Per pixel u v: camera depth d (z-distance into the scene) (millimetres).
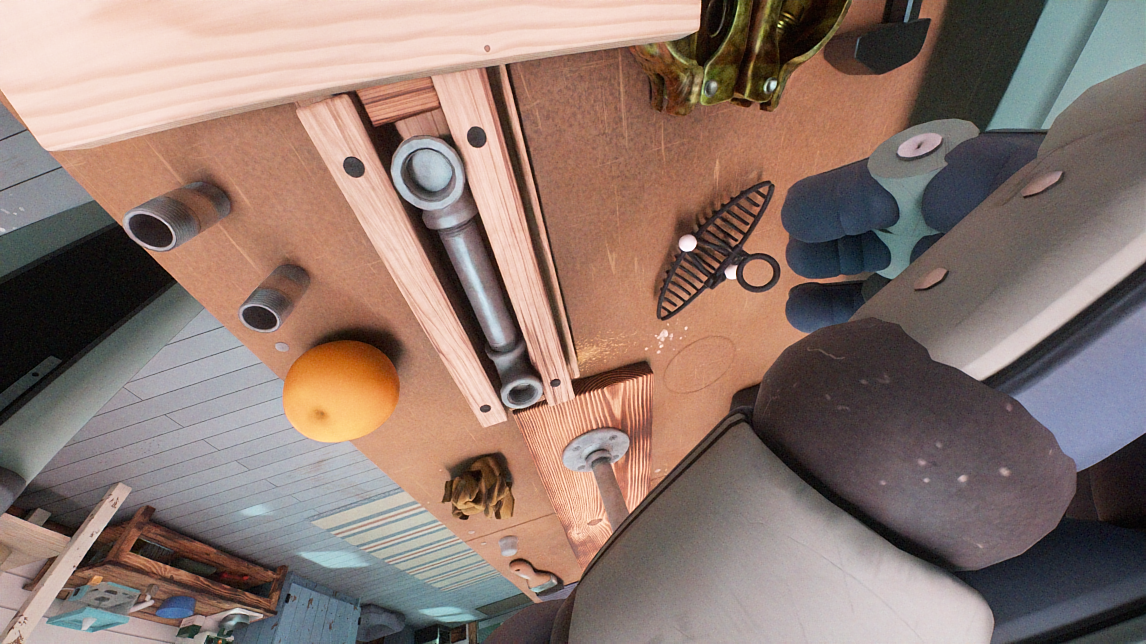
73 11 88
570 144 200
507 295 235
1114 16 180
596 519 499
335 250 206
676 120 205
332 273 214
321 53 106
